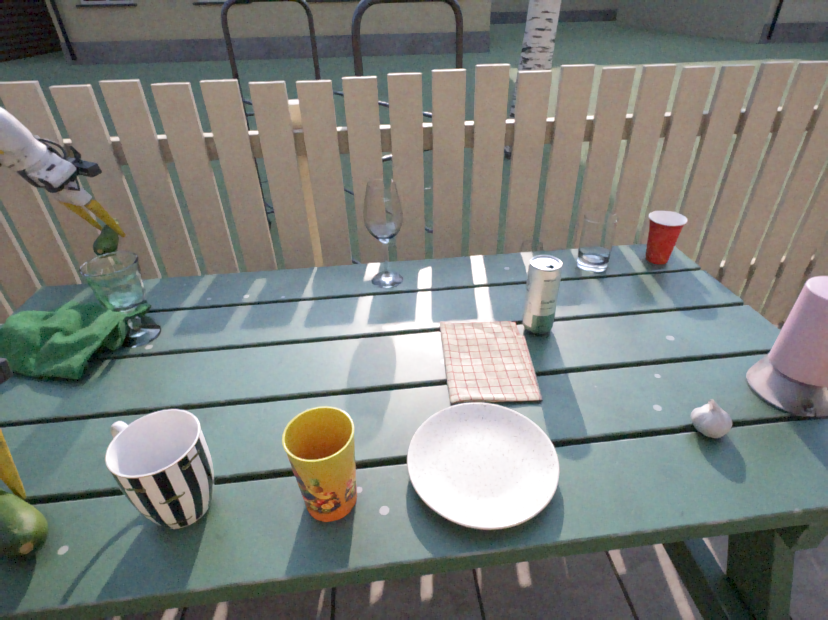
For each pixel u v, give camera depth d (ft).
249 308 3.229
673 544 3.002
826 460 2.122
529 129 4.716
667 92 4.681
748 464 2.111
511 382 2.557
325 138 4.531
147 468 1.939
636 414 2.370
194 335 2.982
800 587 3.858
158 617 3.757
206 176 4.590
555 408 2.413
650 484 2.035
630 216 5.384
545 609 3.755
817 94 4.875
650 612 3.723
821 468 2.088
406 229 5.141
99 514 1.960
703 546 2.865
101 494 2.072
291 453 1.834
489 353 2.764
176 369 2.713
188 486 1.770
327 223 4.996
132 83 4.096
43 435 2.319
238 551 1.820
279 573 1.748
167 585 1.719
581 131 4.789
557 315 3.100
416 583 3.936
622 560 4.067
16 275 4.899
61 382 2.637
